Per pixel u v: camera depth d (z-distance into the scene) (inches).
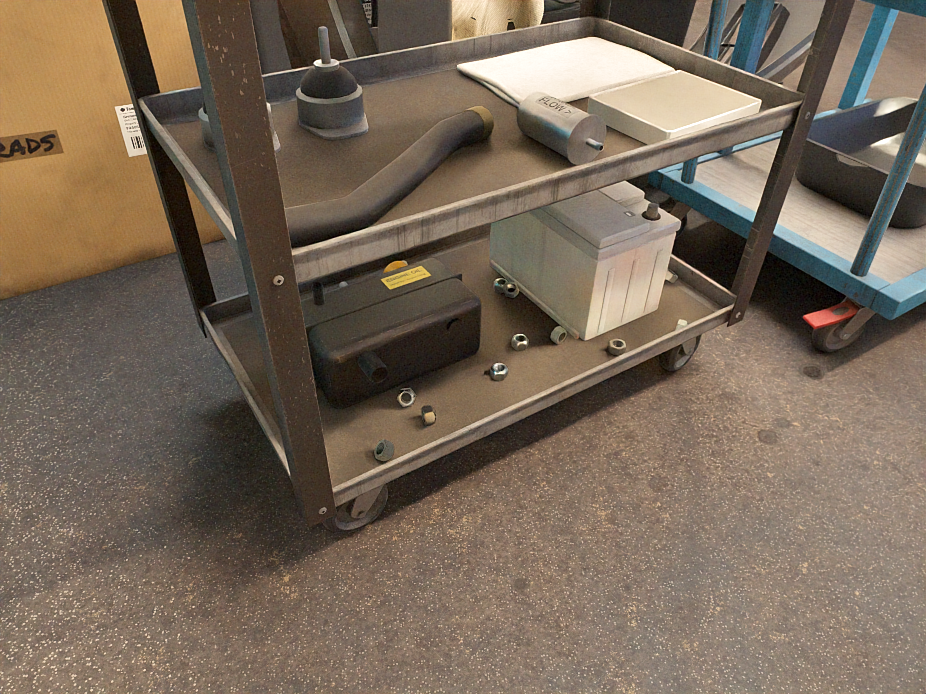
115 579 36.08
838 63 100.95
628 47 44.85
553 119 32.14
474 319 39.69
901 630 34.59
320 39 33.36
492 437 44.06
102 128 51.33
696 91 37.49
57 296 54.81
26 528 38.37
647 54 44.07
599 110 36.16
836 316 48.44
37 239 53.20
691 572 36.90
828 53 34.03
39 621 34.28
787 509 40.13
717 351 50.86
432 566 36.94
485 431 36.78
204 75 19.54
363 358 36.09
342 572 36.59
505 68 41.41
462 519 39.26
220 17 18.34
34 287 55.09
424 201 29.63
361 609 35.01
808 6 81.61
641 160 31.34
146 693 31.72
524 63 42.16
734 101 36.37
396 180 27.85
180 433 43.92
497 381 40.32
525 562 37.21
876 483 41.68
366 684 32.18
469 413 38.31
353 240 25.12
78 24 46.95
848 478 41.95
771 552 37.91
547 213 41.84
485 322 44.55
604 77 40.43
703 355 50.50
